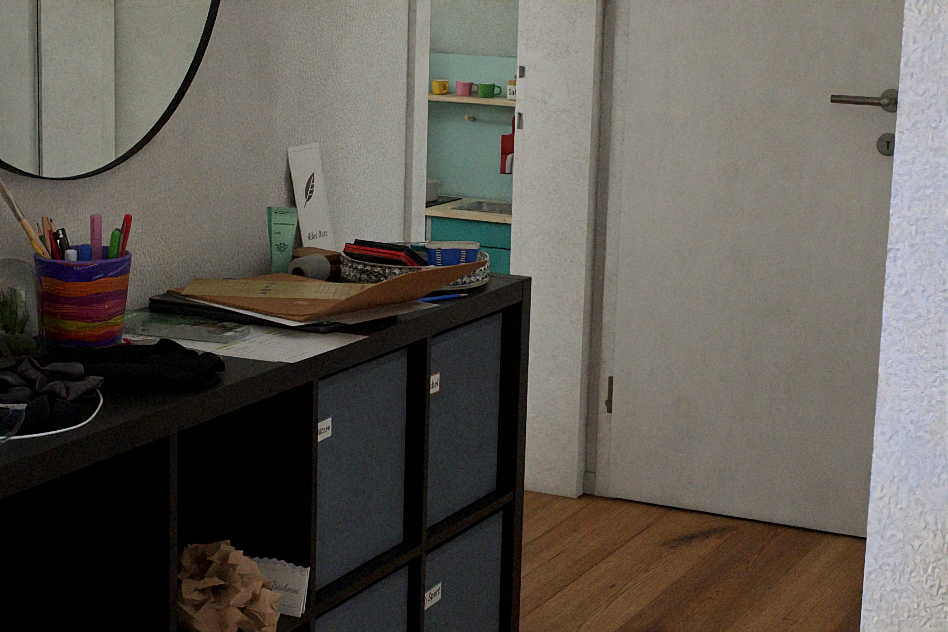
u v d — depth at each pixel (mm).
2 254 2746
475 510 3322
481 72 6033
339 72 3546
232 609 2656
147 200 3048
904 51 1401
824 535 4555
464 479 3320
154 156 3052
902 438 1448
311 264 3222
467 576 3340
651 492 4739
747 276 4545
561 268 4709
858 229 4414
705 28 4492
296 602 2790
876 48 4330
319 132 3505
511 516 3455
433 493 3216
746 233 4529
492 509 3371
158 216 3080
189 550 2718
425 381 3082
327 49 3498
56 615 2569
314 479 2790
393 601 3107
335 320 2868
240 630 2728
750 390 4587
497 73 6010
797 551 4430
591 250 4707
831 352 4488
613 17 4613
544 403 4788
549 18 4618
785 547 4457
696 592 4134
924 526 1451
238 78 3245
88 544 2527
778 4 4409
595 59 4596
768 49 4436
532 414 4807
